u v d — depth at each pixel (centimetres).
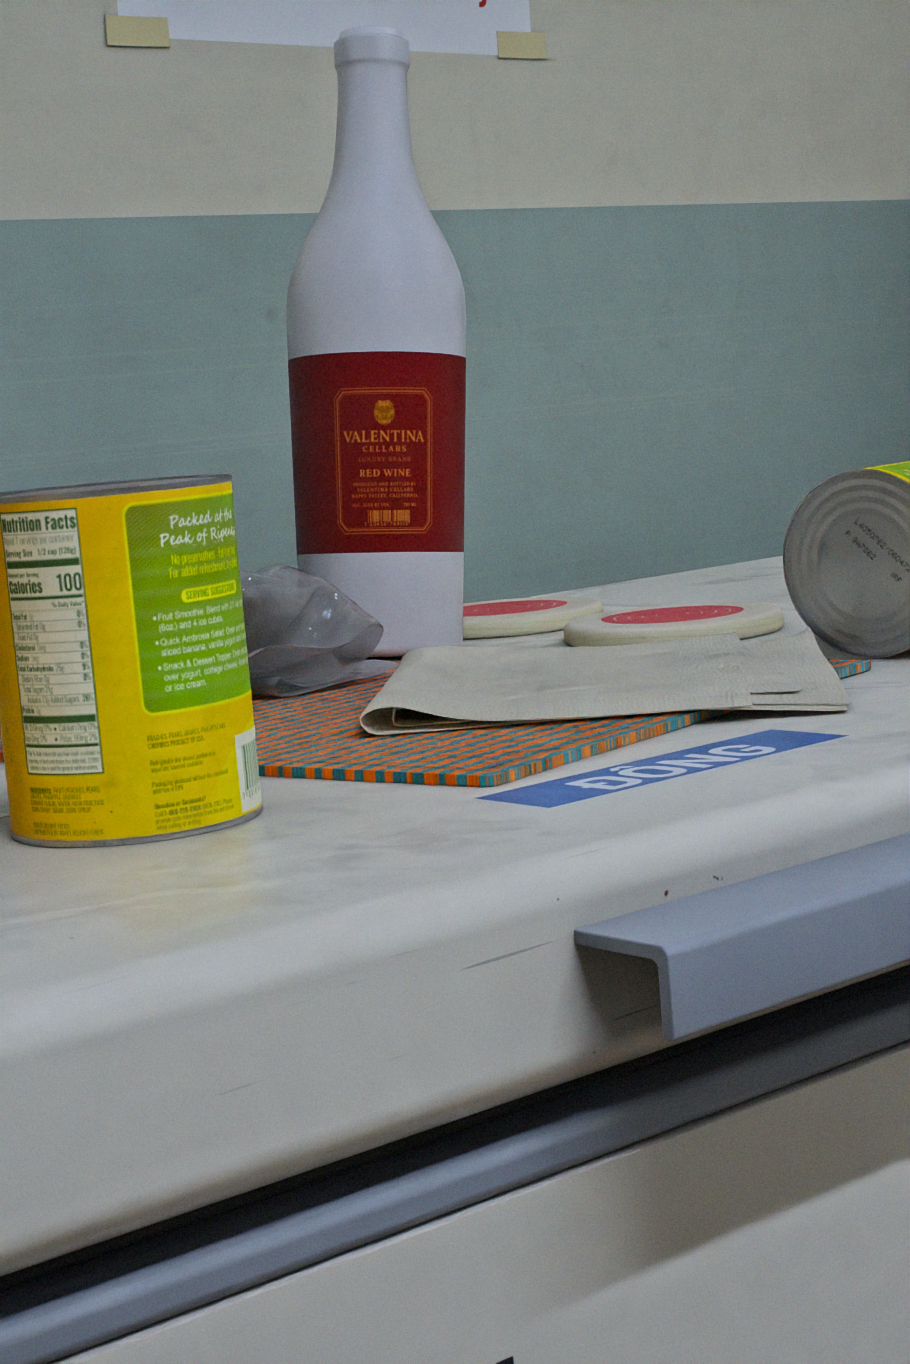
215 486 67.1
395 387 101.5
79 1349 50.6
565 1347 59.7
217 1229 54.3
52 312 123.3
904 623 91.2
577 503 147.7
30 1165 49.1
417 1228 56.6
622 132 149.2
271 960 53.2
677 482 153.4
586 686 85.0
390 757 75.4
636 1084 62.6
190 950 52.7
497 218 142.8
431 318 102.1
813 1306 65.7
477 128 141.5
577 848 60.3
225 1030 52.2
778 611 105.0
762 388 158.2
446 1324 57.1
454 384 103.4
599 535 149.0
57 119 123.2
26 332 122.4
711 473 155.4
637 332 150.6
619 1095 61.8
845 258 163.2
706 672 86.0
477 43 141.2
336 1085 54.2
